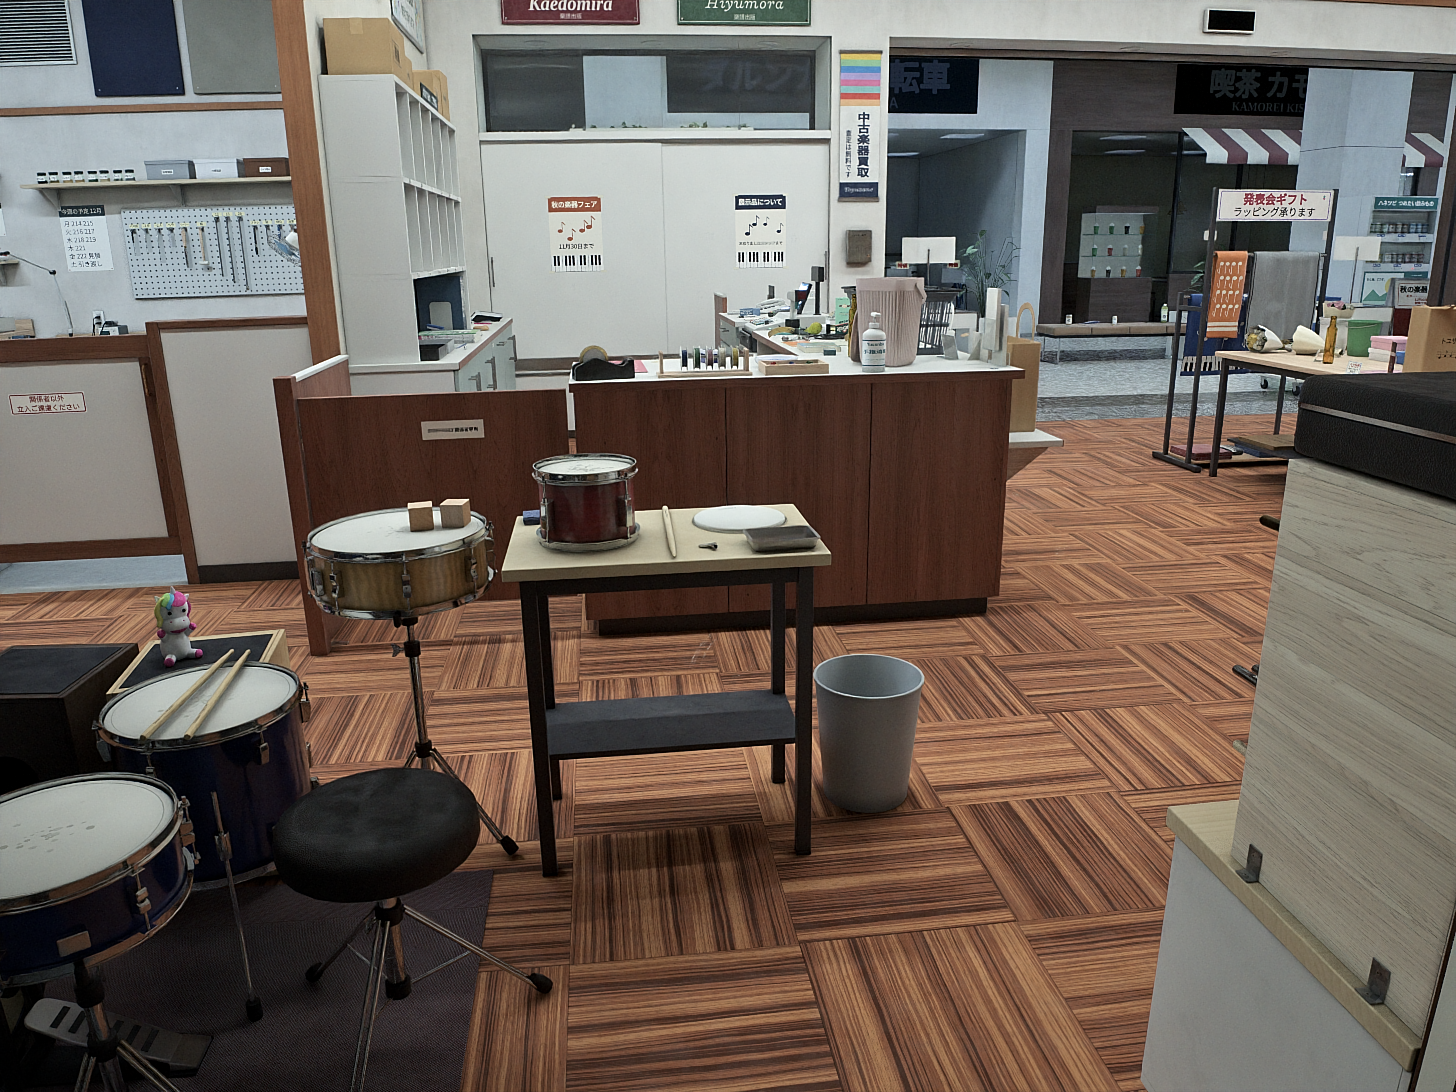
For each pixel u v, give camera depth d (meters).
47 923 1.202
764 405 3.410
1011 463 3.676
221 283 6.751
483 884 2.190
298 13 3.675
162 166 6.352
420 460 3.339
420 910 2.104
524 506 3.425
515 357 6.552
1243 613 3.713
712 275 7.208
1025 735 2.826
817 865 2.250
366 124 3.936
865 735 2.374
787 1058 1.708
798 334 4.803
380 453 3.317
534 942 2.010
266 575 4.264
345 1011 1.818
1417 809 0.978
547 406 3.341
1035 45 7.191
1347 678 1.070
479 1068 1.694
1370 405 1.028
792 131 6.953
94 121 6.400
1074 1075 1.656
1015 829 2.372
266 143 6.568
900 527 3.592
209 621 3.803
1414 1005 0.987
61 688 2.047
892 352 3.571
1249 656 3.327
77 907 1.219
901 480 3.544
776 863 2.260
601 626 3.601
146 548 4.215
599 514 2.085
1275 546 4.518
